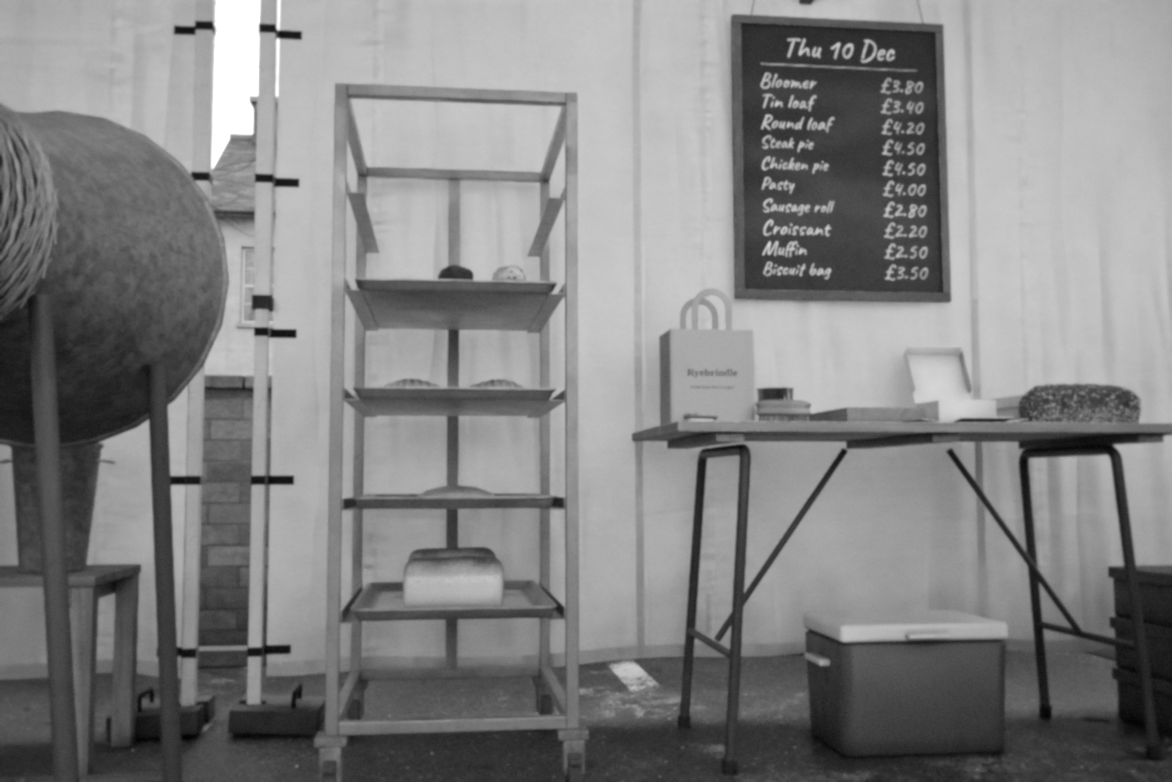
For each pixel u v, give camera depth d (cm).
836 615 275.9
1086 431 250.3
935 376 306.5
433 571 236.1
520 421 305.3
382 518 299.3
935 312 322.7
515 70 312.8
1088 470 322.2
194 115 296.3
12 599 285.4
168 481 151.6
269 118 298.6
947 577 317.1
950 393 303.8
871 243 315.3
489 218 308.6
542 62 313.8
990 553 317.9
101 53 299.6
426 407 256.1
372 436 300.8
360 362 289.3
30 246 118.7
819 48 318.1
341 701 243.5
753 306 315.4
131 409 156.7
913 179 318.3
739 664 243.4
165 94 300.9
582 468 305.0
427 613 228.0
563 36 315.3
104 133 152.0
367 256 304.0
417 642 297.7
